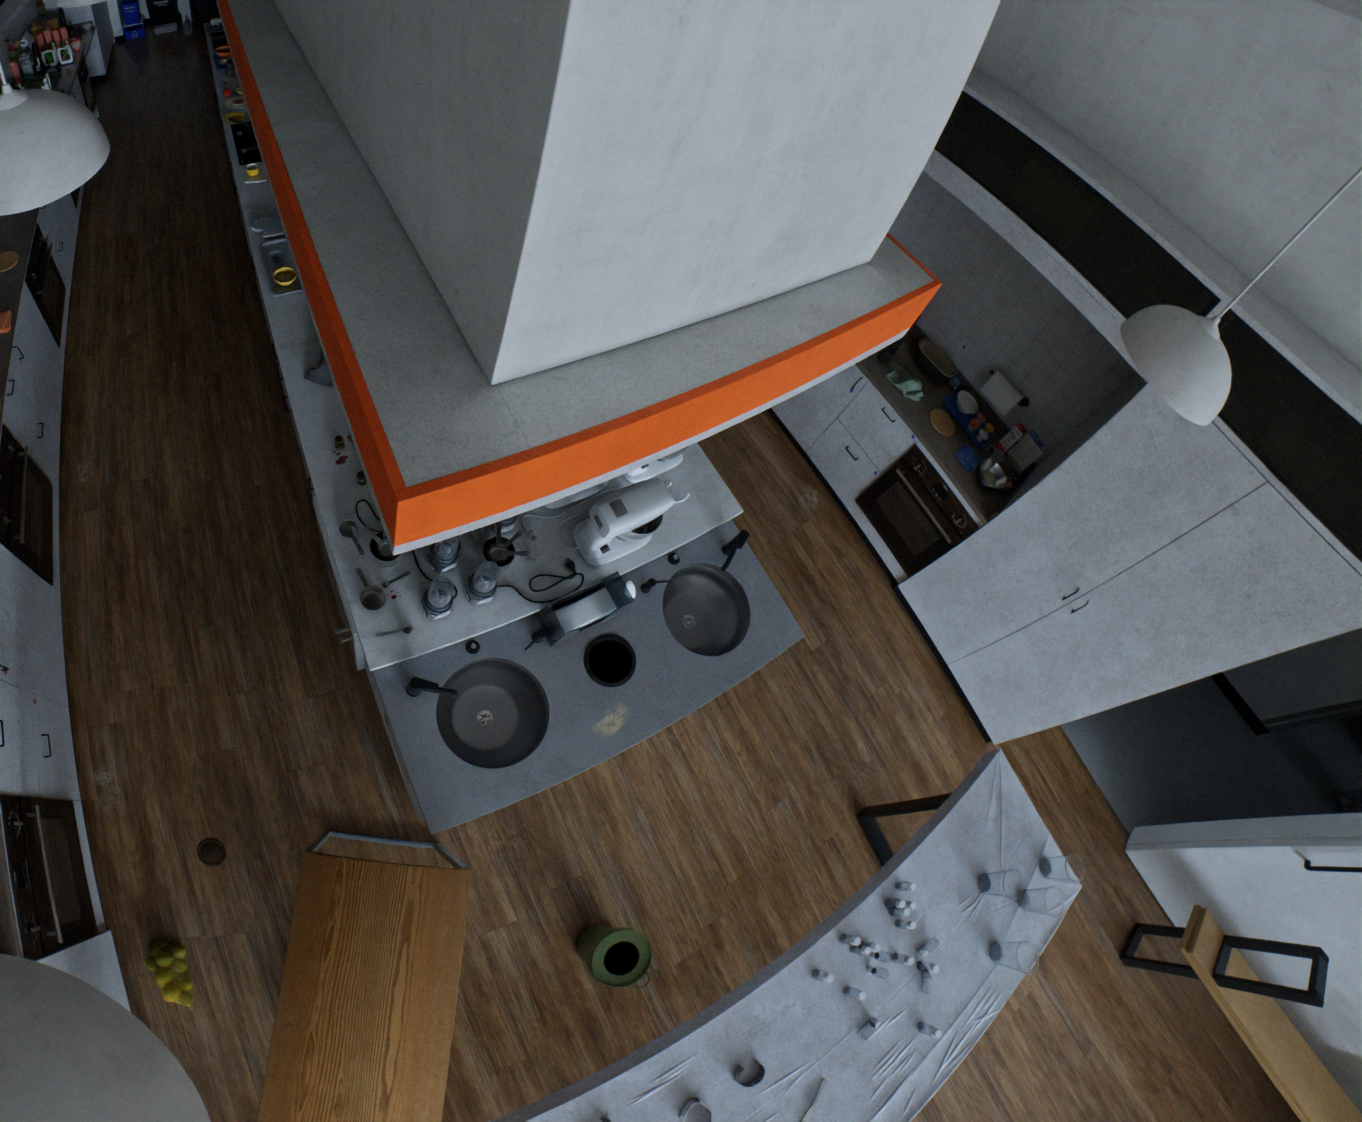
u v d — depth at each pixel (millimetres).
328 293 1120
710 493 2210
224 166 5669
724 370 995
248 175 3838
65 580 2734
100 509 3066
